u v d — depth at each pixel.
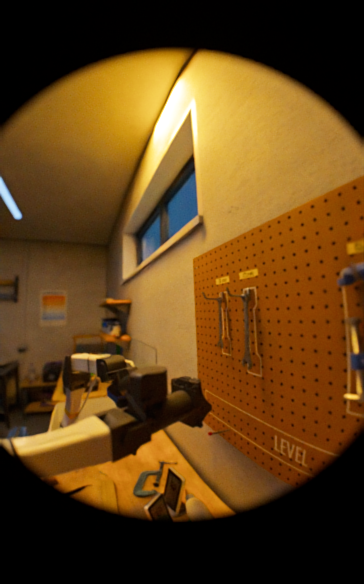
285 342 0.393
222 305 0.582
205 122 0.723
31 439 0.240
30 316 3.136
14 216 2.437
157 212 1.733
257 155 0.493
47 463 0.224
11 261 3.111
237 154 0.563
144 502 0.539
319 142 0.342
